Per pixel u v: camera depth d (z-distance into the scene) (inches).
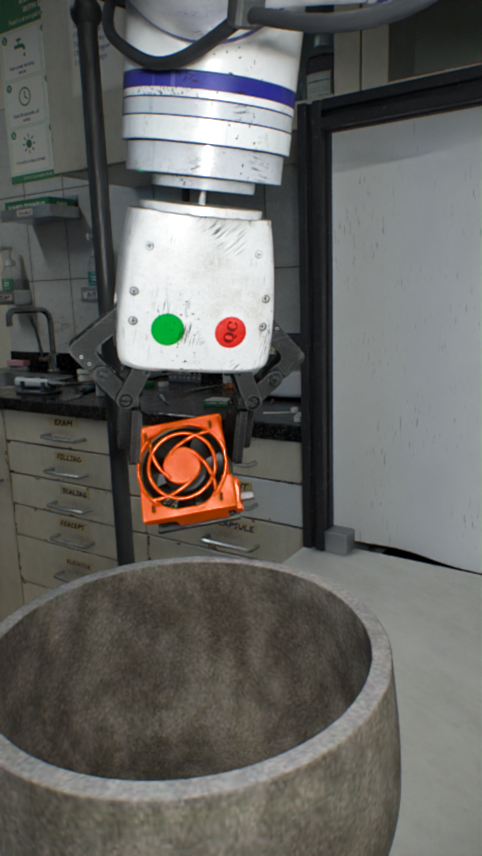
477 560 37.96
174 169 13.50
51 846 13.22
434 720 25.27
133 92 13.52
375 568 39.11
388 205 37.92
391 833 16.20
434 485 39.17
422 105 33.36
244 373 16.68
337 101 35.84
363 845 14.82
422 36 57.27
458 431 37.36
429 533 40.03
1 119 89.06
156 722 24.10
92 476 62.67
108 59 61.96
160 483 57.88
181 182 14.16
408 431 39.94
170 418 54.81
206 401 57.99
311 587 22.05
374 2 9.99
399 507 41.36
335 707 22.21
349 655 20.98
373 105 35.12
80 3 21.49
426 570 38.61
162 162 13.55
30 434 66.70
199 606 24.48
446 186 35.53
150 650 24.58
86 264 85.33
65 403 61.94
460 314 36.14
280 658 24.02
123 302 15.04
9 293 90.28
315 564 39.96
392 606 34.39
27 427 66.75
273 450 50.56
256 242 15.19
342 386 41.87
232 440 17.44
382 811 15.50
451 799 21.36
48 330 87.57
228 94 12.90
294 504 50.42
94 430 61.31
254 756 22.68
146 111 13.32
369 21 7.95
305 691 23.37
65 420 63.29
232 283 15.32
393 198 37.67
